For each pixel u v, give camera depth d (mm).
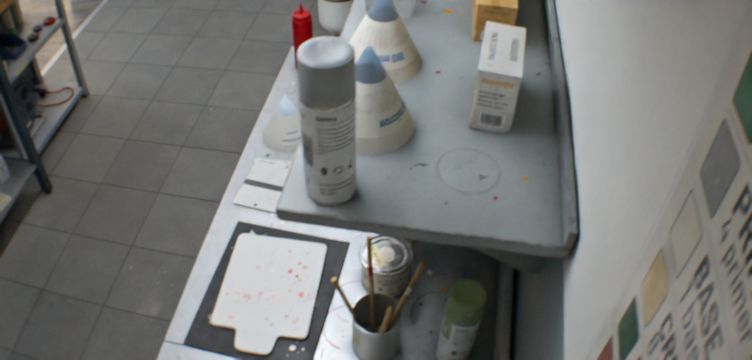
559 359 726
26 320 2162
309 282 1244
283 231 1346
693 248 362
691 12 418
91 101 3095
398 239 1233
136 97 3113
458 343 1059
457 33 1063
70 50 2905
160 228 2512
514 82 819
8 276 2301
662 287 407
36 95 2823
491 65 827
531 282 1029
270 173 1465
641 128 531
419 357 1145
